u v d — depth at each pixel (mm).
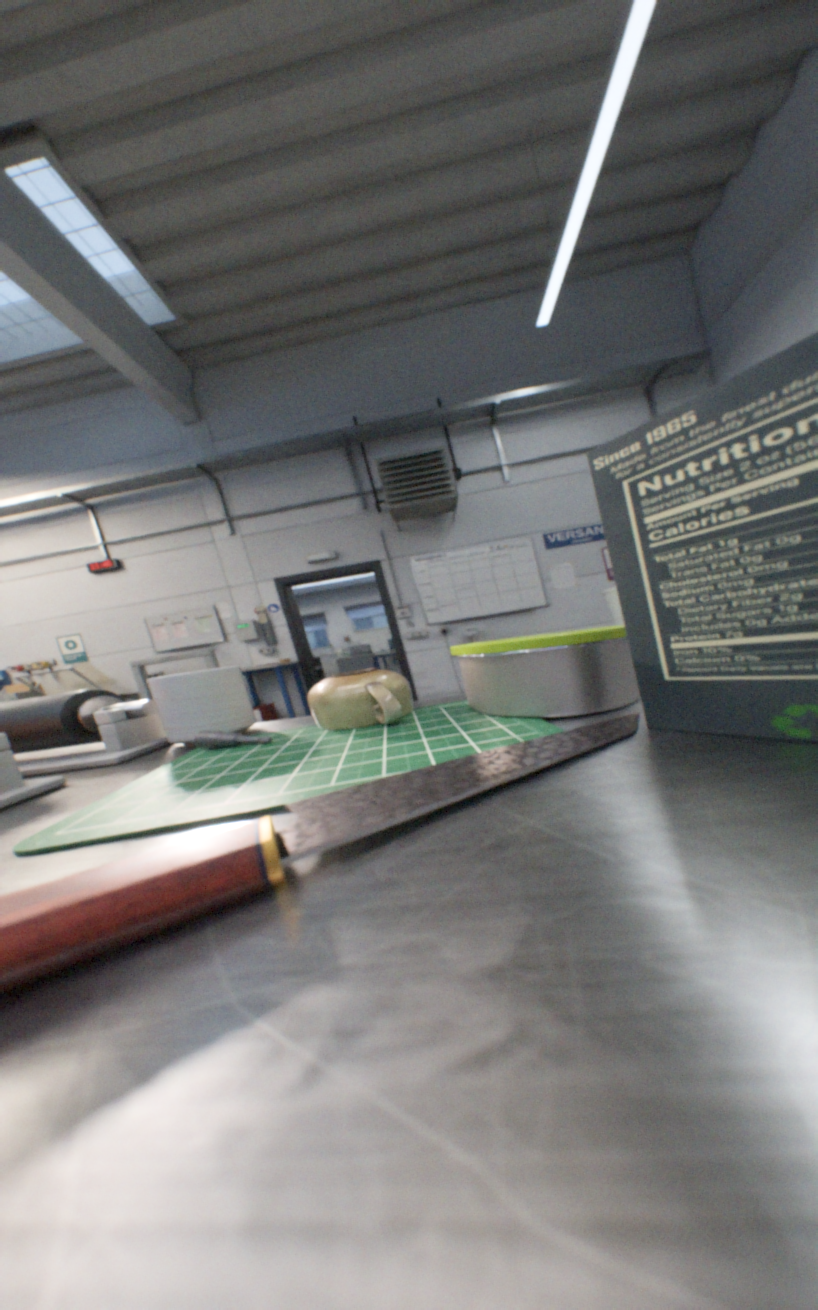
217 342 3305
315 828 119
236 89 1871
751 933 67
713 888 79
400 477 2960
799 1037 50
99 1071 60
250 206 2370
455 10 1748
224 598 3699
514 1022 58
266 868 98
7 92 1747
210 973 77
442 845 111
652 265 3098
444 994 64
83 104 1857
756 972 60
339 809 132
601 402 3241
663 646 174
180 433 3557
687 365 2970
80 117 1897
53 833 164
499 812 126
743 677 154
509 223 2645
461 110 2053
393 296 3127
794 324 2461
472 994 64
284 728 353
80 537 3745
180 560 3691
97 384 3482
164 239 2475
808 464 125
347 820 122
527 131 2215
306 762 215
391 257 2752
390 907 88
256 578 3651
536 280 3115
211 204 2280
